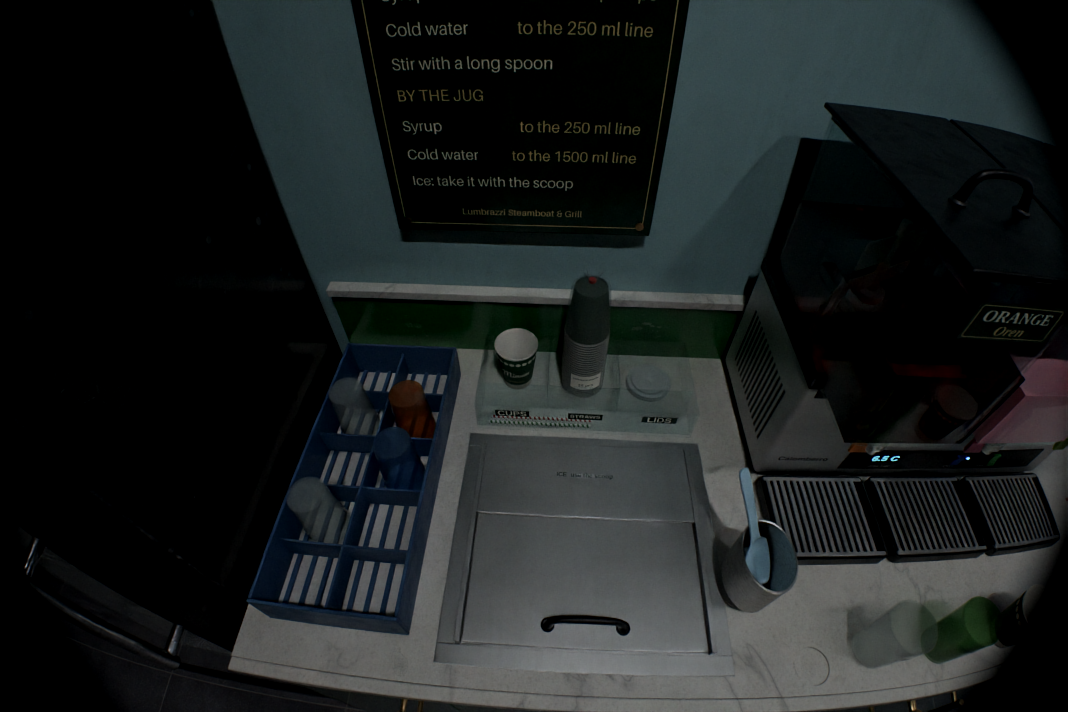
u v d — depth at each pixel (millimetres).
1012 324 429
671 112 689
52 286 417
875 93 658
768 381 811
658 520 795
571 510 808
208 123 630
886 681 631
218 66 635
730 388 1010
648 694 644
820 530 767
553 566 756
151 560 553
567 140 730
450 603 729
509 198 807
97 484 476
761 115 702
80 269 450
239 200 718
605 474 853
